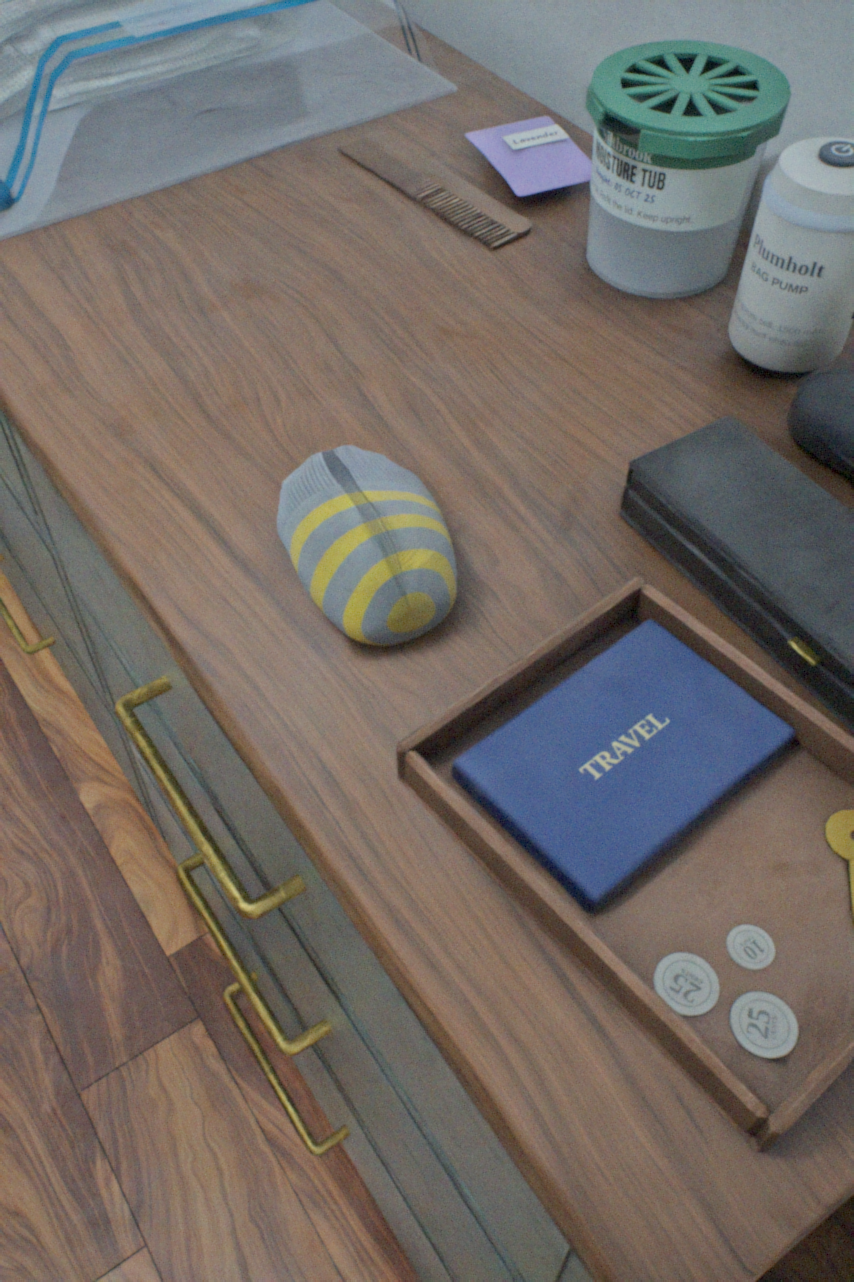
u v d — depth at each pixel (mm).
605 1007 418
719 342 677
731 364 663
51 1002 1301
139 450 620
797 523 525
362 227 764
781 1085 395
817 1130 390
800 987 417
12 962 1332
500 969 427
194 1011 1292
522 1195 462
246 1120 1215
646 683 490
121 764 1251
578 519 582
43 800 1474
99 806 1467
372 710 506
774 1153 385
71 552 782
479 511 587
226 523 583
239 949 1040
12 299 713
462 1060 409
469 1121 488
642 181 647
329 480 521
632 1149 387
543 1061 405
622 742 470
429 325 692
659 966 421
